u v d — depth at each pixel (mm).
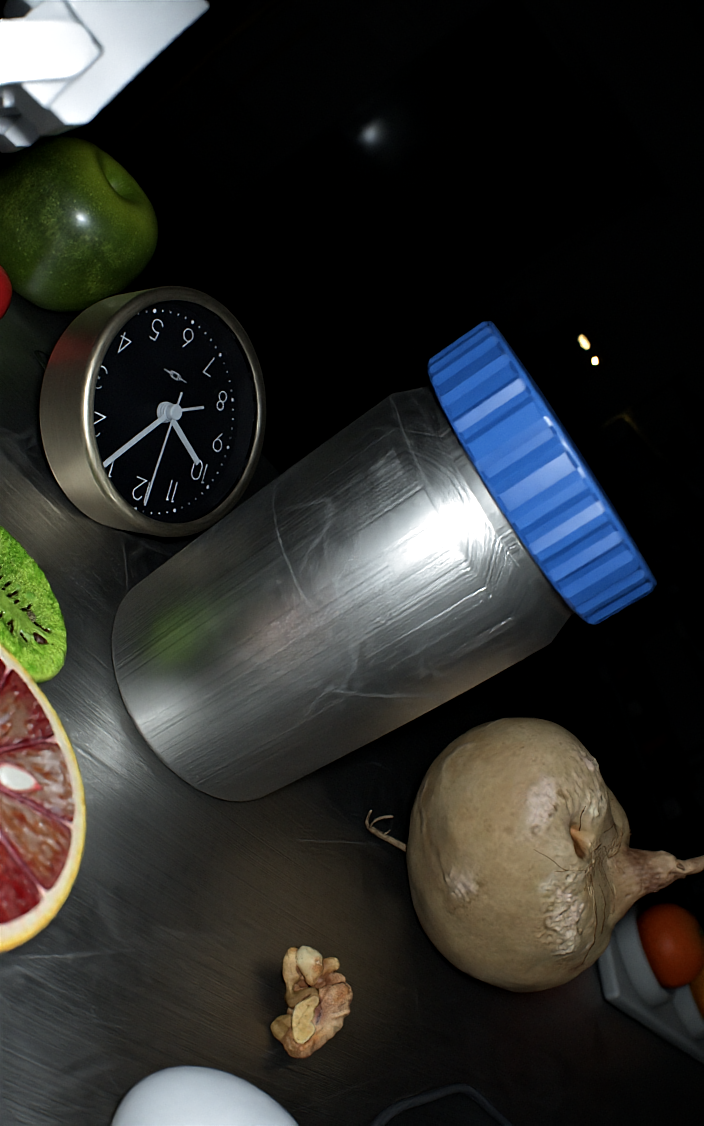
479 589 177
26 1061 127
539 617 187
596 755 3364
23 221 252
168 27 111
